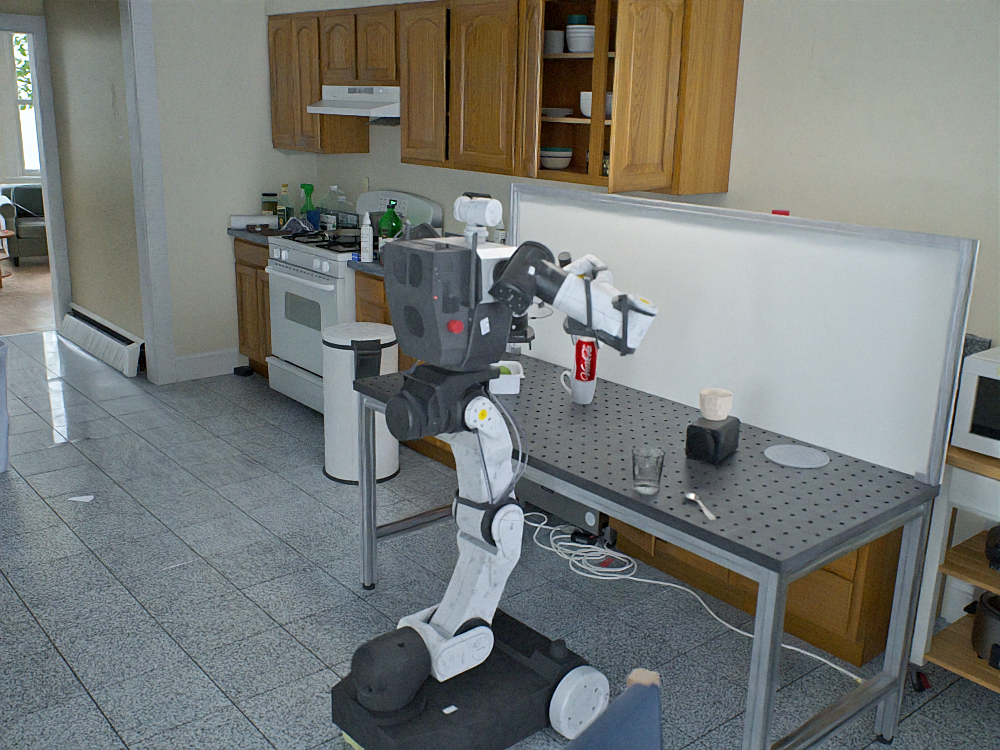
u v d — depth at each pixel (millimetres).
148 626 3297
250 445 4994
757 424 3006
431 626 2743
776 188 3733
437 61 4668
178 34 5592
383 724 2535
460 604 2717
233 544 3905
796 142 3637
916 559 2619
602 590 3613
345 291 5048
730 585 3515
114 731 2757
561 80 4392
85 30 6159
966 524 3363
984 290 3193
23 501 4258
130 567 3698
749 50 3731
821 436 2841
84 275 6939
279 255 5447
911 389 2610
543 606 3490
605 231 3360
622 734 1367
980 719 2908
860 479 2609
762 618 2213
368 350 4279
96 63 6100
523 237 3682
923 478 2593
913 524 2618
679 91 3635
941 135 3223
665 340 3233
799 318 2835
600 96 3940
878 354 2666
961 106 3159
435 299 2321
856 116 3440
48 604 3420
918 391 2596
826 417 2819
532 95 4001
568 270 2495
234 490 4430
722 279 3020
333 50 5369
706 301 3080
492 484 2653
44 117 6857
